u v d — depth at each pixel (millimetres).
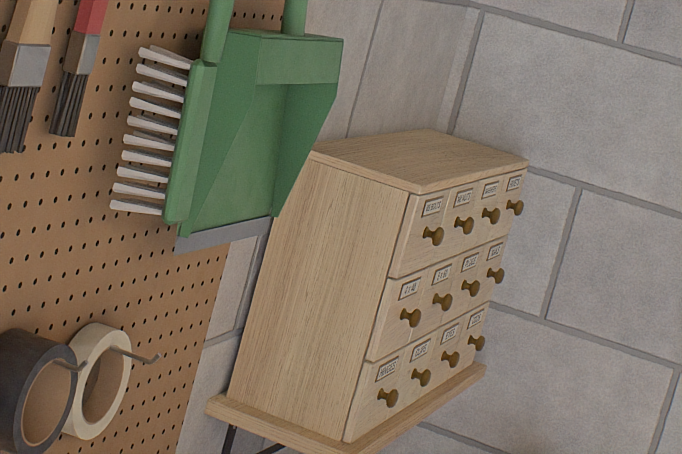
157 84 1442
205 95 1408
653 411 2372
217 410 1914
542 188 2455
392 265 1868
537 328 2448
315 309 1902
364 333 1877
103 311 1528
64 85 1316
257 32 1522
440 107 2523
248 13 1658
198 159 1421
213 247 1741
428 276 2000
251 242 1915
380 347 1883
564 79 2449
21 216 1332
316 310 1902
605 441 2398
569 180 2439
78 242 1441
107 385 1532
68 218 1411
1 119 1224
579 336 2422
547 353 2440
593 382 2410
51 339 1442
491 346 2475
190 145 1400
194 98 1395
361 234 1884
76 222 1427
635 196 2399
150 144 1409
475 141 2500
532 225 2459
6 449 1324
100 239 1481
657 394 2371
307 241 1910
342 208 1894
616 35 2420
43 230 1374
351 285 1886
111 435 1623
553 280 2442
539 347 2446
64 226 1408
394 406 2025
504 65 2487
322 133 2044
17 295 1362
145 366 1656
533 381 2447
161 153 1554
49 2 1241
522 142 2471
